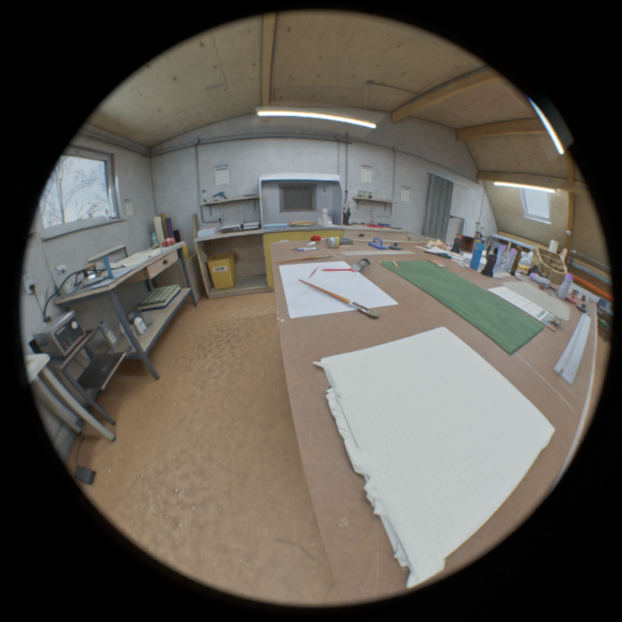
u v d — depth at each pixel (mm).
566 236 1730
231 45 520
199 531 410
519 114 955
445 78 915
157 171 1783
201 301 2426
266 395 1197
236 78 957
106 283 737
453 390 224
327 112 1479
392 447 167
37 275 421
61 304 636
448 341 324
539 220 2336
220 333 1796
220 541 395
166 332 1760
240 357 1513
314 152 2298
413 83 1175
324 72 1100
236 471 730
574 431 93
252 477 714
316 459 169
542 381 200
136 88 496
